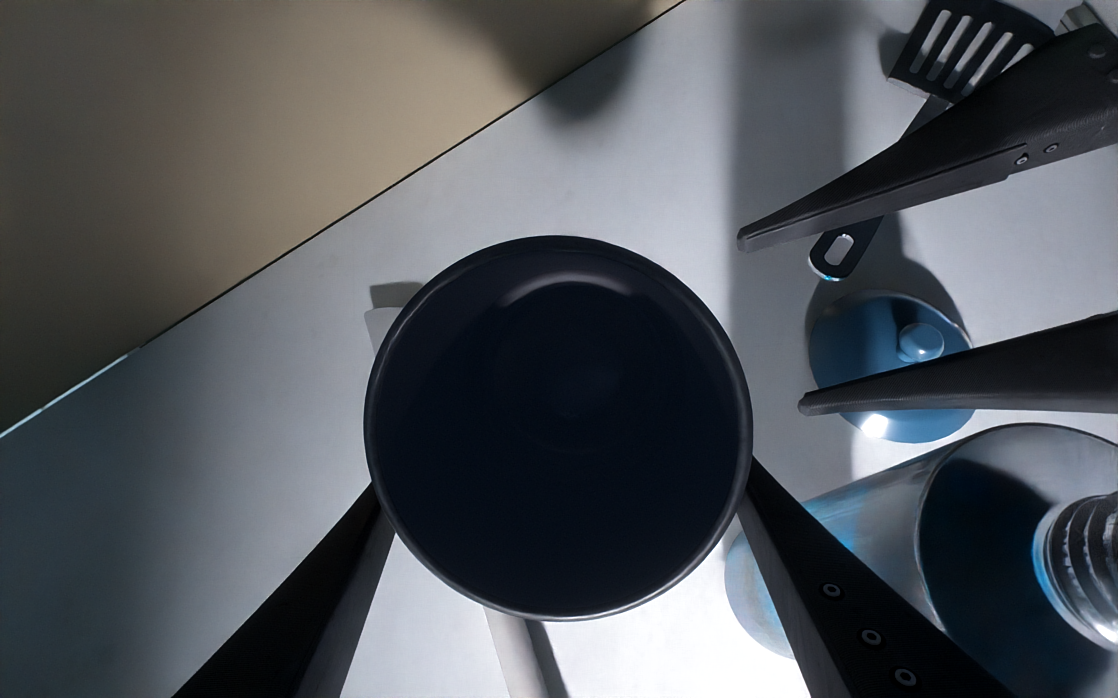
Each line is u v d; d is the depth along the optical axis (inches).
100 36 8.64
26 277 10.53
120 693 10.58
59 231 10.32
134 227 11.17
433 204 14.56
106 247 11.10
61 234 10.38
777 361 12.52
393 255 14.02
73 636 10.99
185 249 12.26
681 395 7.41
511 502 6.88
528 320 8.17
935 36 16.02
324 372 12.89
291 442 12.30
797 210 7.66
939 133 7.36
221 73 10.14
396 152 14.11
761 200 14.16
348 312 13.46
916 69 15.59
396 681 10.46
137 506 11.91
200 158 11.02
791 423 11.97
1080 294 12.81
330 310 13.50
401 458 5.60
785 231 7.76
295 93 11.30
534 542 6.23
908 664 3.36
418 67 12.72
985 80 15.26
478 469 7.04
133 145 10.07
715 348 4.82
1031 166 7.46
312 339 13.23
